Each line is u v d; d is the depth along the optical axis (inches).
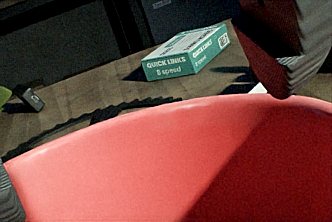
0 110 23.91
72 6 123.02
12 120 23.61
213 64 21.60
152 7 104.22
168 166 6.11
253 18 2.75
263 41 2.67
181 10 105.37
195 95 18.84
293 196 5.34
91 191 6.19
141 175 6.18
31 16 121.83
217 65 21.30
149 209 6.24
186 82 20.55
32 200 5.99
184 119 5.93
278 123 5.25
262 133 5.44
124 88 22.51
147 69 22.02
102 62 125.02
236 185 5.84
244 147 5.64
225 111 5.68
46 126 21.11
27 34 122.59
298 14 2.33
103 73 26.12
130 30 124.35
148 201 6.23
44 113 22.95
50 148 6.08
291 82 2.66
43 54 124.32
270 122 5.33
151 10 104.32
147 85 21.84
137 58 26.72
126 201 6.24
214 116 5.76
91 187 6.19
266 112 5.34
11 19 121.14
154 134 6.07
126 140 6.14
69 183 6.13
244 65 20.20
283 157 5.31
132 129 6.11
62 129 20.02
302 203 5.25
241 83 18.47
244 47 2.86
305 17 2.35
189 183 6.08
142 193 6.22
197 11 105.99
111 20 125.39
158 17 104.88
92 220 6.21
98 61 127.04
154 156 6.12
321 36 2.51
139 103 19.65
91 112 20.90
